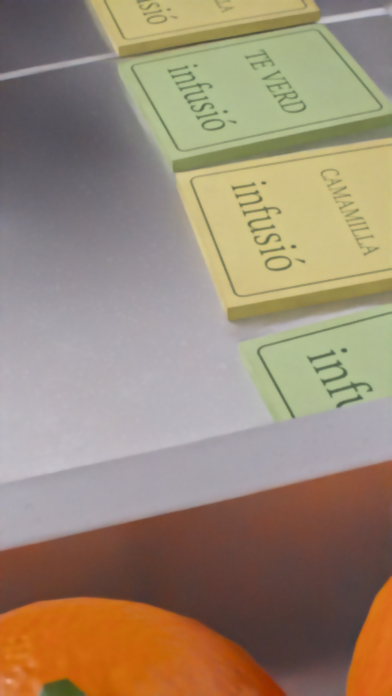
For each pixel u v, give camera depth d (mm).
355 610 257
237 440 245
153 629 190
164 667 183
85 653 182
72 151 413
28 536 230
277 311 351
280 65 438
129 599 242
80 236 380
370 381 324
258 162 396
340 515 244
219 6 472
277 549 244
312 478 238
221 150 402
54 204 393
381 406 249
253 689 188
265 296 350
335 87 426
